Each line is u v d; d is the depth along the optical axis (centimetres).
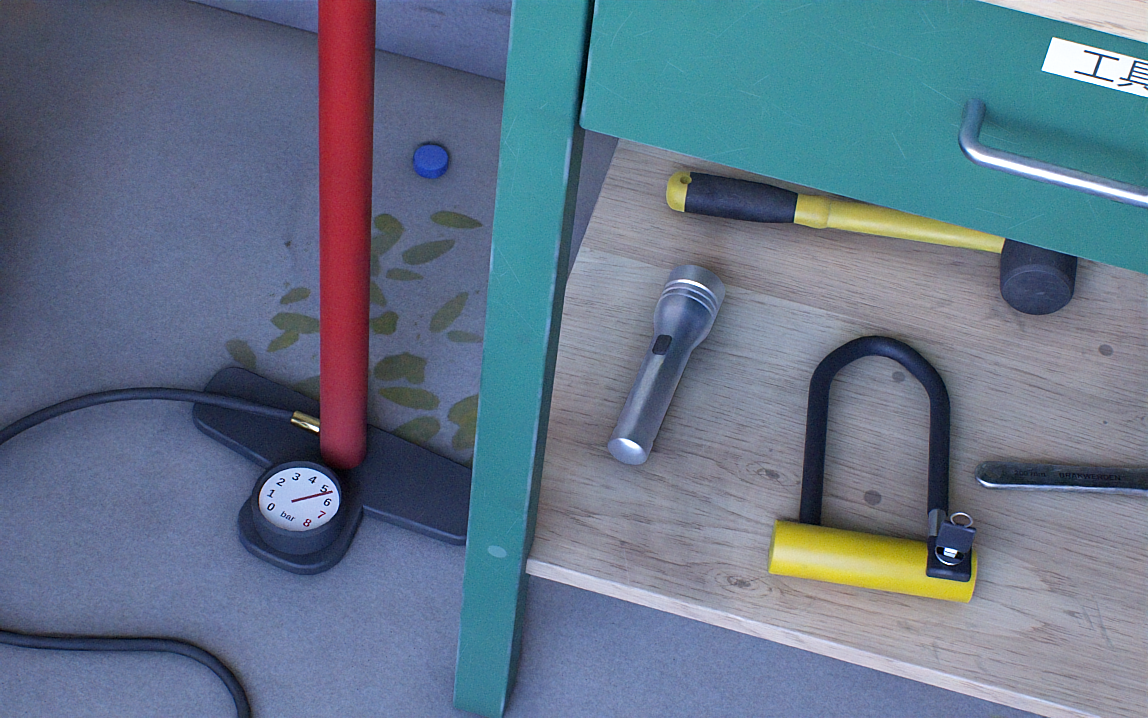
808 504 163.9
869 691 180.8
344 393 179.5
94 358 193.9
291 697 176.3
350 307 171.2
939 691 181.3
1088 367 176.6
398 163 209.8
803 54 115.2
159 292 198.7
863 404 172.7
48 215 202.8
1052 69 111.6
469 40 213.8
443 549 185.4
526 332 139.3
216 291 199.2
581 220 207.6
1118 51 109.7
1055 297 176.8
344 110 154.7
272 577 182.5
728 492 166.9
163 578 181.6
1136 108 112.1
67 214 203.0
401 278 201.8
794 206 180.5
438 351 197.3
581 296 176.7
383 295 200.5
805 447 167.9
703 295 172.4
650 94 120.1
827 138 119.2
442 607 182.2
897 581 160.4
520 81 123.1
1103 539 167.1
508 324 139.2
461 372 196.2
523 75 122.7
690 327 171.3
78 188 204.9
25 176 205.2
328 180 160.7
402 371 195.7
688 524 164.9
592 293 177.0
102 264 200.0
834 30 113.4
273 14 218.0
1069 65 111.1
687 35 116.3
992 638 161.3
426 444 191.4
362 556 184.4
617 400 171.0
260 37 217.9
